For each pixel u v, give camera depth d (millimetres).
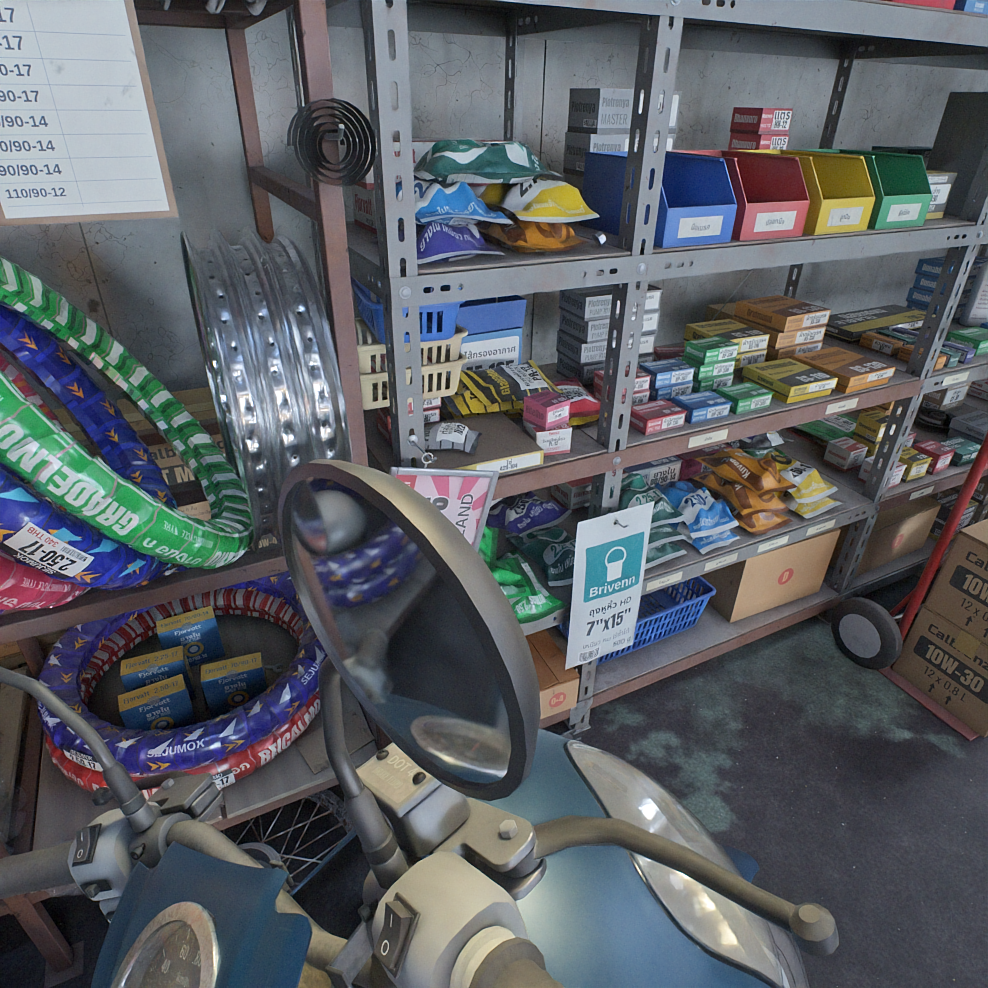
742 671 1802
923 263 1951
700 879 293
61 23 575
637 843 320
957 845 1383
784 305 1652
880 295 2870
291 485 200
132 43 603
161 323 1648
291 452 819
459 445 1111
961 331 1756
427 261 904
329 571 209
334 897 574
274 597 1546
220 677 1272
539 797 469
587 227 1223
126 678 1276
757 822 1422
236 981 329
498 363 1385
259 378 758
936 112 2504
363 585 191
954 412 2274
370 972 424
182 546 764
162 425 1095
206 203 1569
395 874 330
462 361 1145
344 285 811
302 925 330
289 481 201
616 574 1329
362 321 1177
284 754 1257
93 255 1516
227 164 1551
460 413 1221
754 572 1729
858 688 1756
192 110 1471
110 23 590
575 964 372
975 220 1387
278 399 790
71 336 1012
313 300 808
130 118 628
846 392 1469
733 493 1612
